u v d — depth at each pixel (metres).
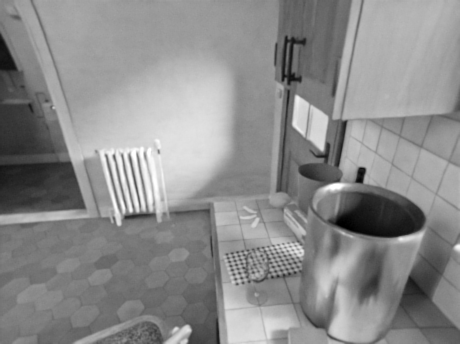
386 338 0.797
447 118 0.794
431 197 0.862
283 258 1.054
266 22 2.244
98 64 2.265
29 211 3.009
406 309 0.873
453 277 0.817
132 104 2.425
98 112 2.430
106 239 2.584
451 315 0.842
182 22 2.188
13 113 3.751
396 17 0.586
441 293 0.862
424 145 0.874
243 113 2.551
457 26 0.608
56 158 4.052
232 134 2.631
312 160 1.763
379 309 0.711
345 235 0.637
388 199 0.779
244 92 2.468
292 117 2.101
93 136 2.519
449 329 0.827
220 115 2.538
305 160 1.882
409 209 0.727
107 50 2.226
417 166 0.907
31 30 2.122
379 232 0.829
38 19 2.100
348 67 0.622
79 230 2.709
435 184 0.844
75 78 2.295
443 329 0.826
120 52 2.240
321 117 2.252
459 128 0.763
